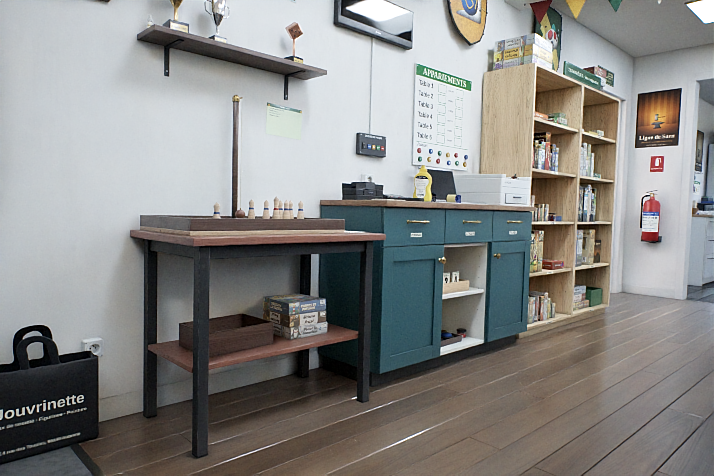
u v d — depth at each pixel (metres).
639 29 4.799
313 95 2.636
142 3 2.027
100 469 1.642
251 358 1.910
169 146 2.135
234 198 2.261
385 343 2.425
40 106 1.809
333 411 2.166
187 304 2.230
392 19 2.935
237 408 2.171
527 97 3.421
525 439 1.944
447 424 2.064
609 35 4.979
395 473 1.674
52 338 1.838
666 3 4.199
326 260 2.674
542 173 3.652
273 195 2.503
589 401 2.359
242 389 2.399
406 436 1.945
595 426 2.082
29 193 1.801
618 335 3.674
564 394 2.443
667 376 2.762
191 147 2.201
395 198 2.653
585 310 4.183
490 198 3.118
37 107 1.803
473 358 3.004
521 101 3.453
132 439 1.861
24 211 1.794
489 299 3.036
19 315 1.802
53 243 1.862
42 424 1.734
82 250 1.929
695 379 2.720
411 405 2.255
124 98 2.001
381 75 2.967
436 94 3.300
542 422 2.108
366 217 2.453
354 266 2.520
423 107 3.219
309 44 2.600
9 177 1.758
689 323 4.156
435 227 2.637
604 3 4.231
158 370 2.158
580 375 2.738
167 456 1.743
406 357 2.538
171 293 2.177
